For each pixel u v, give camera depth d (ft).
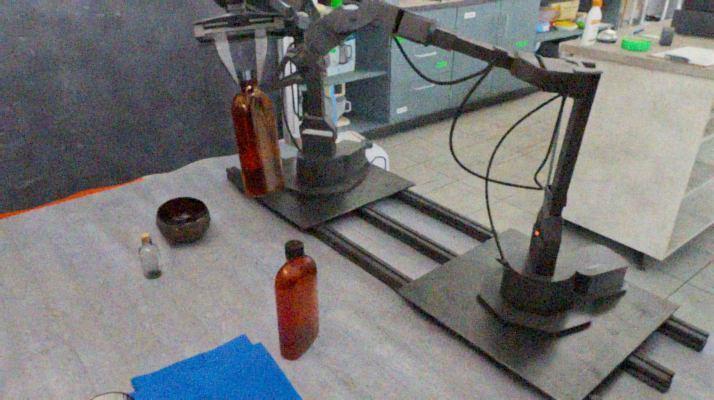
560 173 2.939
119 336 3.250
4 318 3.397
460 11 12.635
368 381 2.936
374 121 12.689
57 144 4.679
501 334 3.099
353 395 2.849
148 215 4.582
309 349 3.153
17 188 4.563
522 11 14.075
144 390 2.822
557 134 8.341
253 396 2.805
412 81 12.480
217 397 2.778
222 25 3.025
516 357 2.936
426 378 2.957
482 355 3.115
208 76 5.320
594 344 3.030
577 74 2.602
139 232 4.332
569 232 8.928
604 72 7.484
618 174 7.749
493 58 2.708
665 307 3.324
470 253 3.854
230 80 5.444
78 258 3.997
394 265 3.926
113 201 4.808
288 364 3.047
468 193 10.198
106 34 4.601
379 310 3.471
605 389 2.895
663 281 7.723
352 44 11.818
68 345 3.182
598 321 3.204
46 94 4.494
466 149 12.171
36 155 4.574
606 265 3.414
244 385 2.872
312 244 4.178
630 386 2.915
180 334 3.266
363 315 3.426
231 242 4.201
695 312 7.115
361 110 13.183
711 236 8.833
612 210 7.983
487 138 12.794
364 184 4.861
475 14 12.994
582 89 2.630
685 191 7.496
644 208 7.592
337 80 11.333
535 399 2.831
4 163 4.437
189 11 4.995
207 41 3.047
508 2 13.595
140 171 5.232
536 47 16.308
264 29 3.012
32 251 4.081
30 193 4.639
